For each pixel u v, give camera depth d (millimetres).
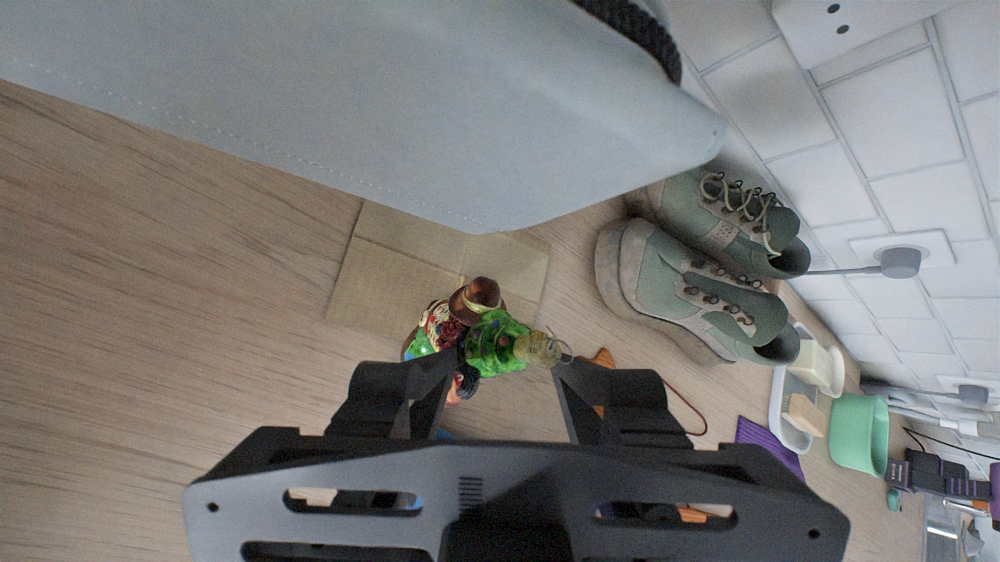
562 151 74
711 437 501
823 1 256
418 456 80
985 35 279
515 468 80
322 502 250
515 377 338
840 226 494
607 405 118
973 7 268
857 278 575
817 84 352
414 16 50
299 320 248
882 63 319
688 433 469
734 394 538
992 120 325
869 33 262
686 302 382
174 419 212
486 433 319
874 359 778
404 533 84
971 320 562
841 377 720
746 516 80
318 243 257
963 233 435
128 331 204
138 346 206
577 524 82
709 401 503
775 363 419
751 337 389
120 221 205
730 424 528
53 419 188
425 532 84
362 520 84
